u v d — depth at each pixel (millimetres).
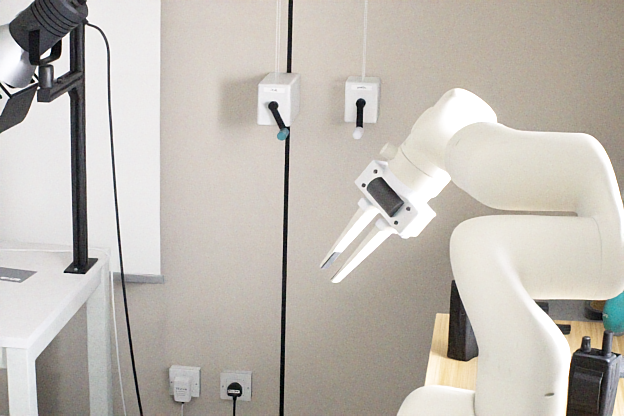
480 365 1335
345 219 3744
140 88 3628
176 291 3863
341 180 3715
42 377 3993
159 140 3661
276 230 3777
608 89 3557
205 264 3830
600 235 1343
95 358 3682
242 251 3806
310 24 3608
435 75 3605
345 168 3704
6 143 3718
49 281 3371
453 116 1664
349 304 3810
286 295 3825
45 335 3164
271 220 3770
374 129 3665
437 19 3563
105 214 3737
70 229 3762
